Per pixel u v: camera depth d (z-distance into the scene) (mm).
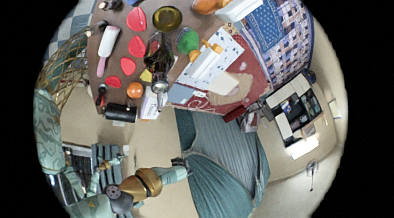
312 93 1276
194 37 206
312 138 1286
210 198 879
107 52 195
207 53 150
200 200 803
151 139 1090
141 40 238
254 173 1919
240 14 77
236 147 1973
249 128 2405
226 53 588
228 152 1700
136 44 243
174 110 1398
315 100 1149
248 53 712
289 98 2048
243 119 2226
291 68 1457
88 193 159
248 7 62
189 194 962
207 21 230
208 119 1801
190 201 908
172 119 1430
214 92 1183
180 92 1050
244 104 1795
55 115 96
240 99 1554
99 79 301
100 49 170
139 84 387
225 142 1794
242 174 1632
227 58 632
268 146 2783
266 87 1354
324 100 853
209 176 1090
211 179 1062
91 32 86
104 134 757
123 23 161
